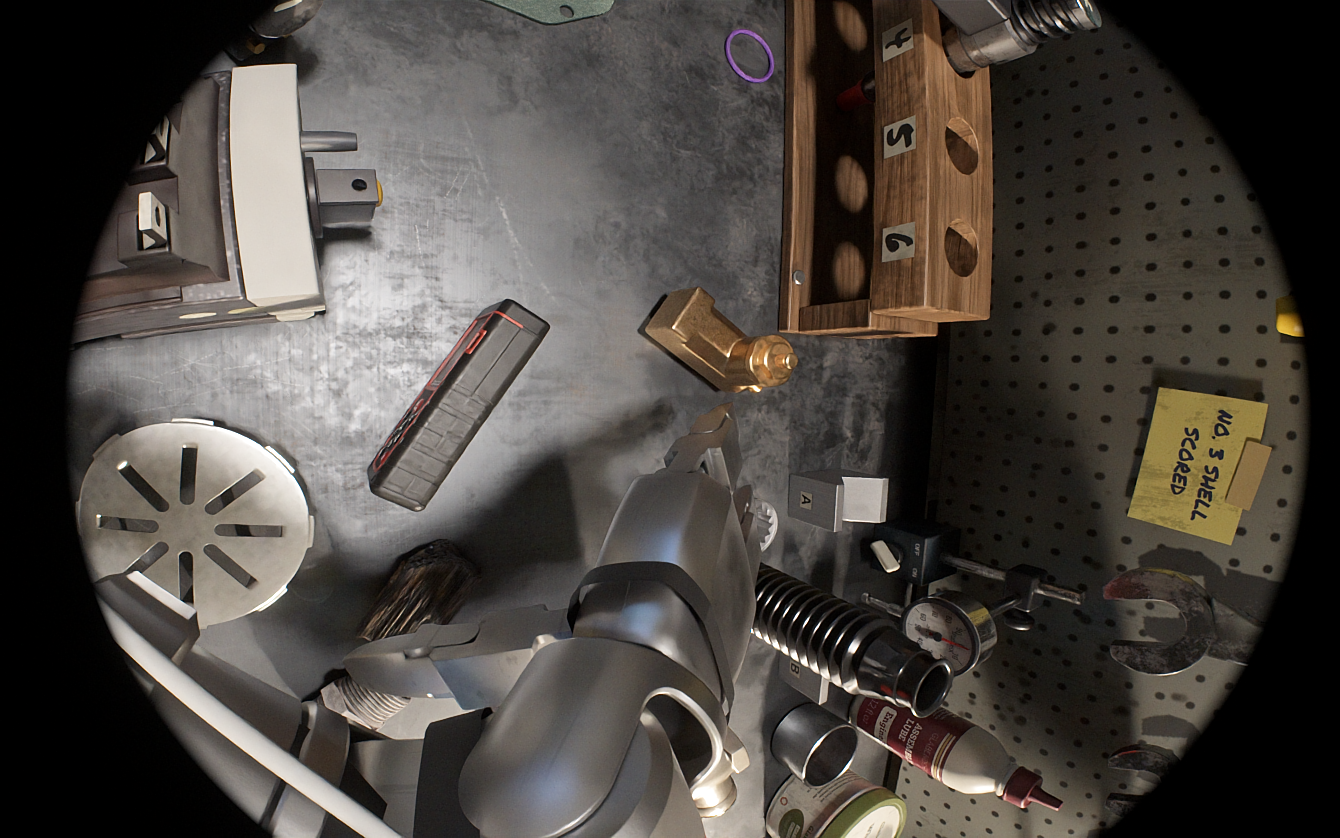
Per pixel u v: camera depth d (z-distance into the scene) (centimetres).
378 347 26.7
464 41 26.8
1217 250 31.2
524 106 29.1
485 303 29.4
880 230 33.8
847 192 41.9
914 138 31.1
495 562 31.1
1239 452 30.8
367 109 24.9
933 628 34.4
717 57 35.5
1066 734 40.3
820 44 39.0
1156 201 34.3
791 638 29.6
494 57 27.8
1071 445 40.9
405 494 23.4
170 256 12.1
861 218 43.0
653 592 15.1
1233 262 30.4
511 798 9.4
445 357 28.5
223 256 15.2
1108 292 38.0
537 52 29.0
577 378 32.7
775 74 38.4
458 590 25.6
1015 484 44.9
